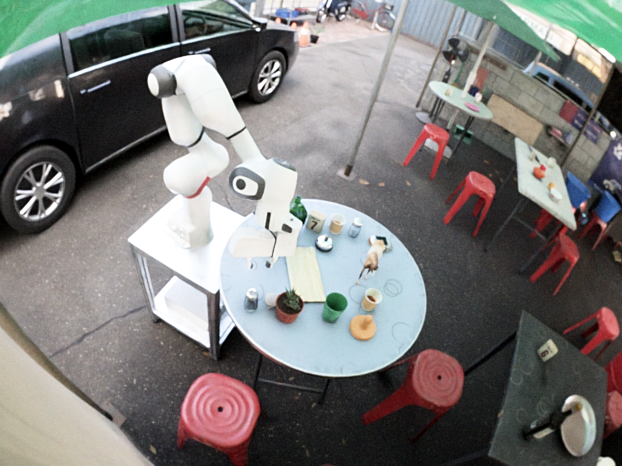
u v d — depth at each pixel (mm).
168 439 1329
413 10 8694
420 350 1958
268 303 1089
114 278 1843
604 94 2899
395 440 1542
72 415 510
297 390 1656
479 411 1713
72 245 1912
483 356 1559
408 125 4144
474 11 2177
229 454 1078
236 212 2430
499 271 2613
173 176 1020
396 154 3514
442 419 1657
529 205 3576
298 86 4248
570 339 2237
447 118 4603
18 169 1493
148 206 2291
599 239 3457
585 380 1107
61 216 2041
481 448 1540
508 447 877
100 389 1390
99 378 1427
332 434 1522
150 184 2446
